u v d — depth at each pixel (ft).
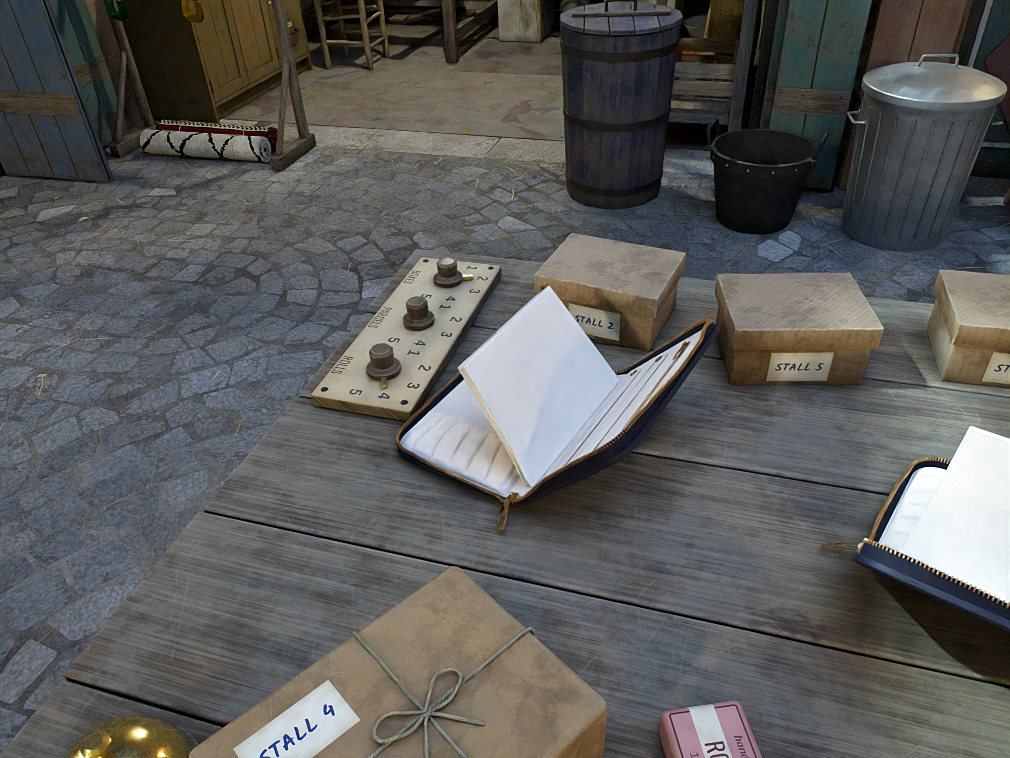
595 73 8.712
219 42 12.691
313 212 9.970
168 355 7.476
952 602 1.468
